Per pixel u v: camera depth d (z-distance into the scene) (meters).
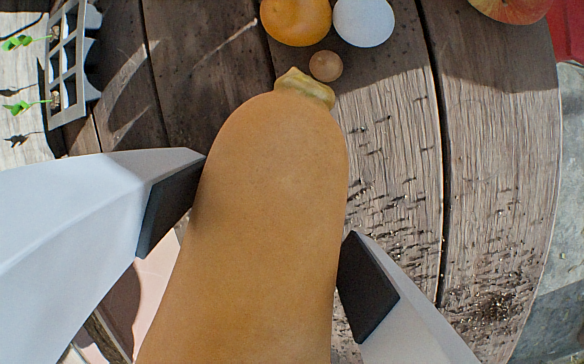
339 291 0.065
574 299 0.840
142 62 0.198
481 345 0.233
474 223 0.183
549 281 0.880
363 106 0.172
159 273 0.253
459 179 0.172
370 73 0.158
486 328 0.222
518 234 0.170
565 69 0.445
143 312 0.224
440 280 0.224
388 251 0.220
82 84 0.184
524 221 0.163
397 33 0.135
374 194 0.201
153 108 0.221
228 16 0.160
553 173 0.134
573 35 0.075
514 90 0.121
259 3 0.149
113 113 0.237
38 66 0.201
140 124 0.234
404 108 0.162
